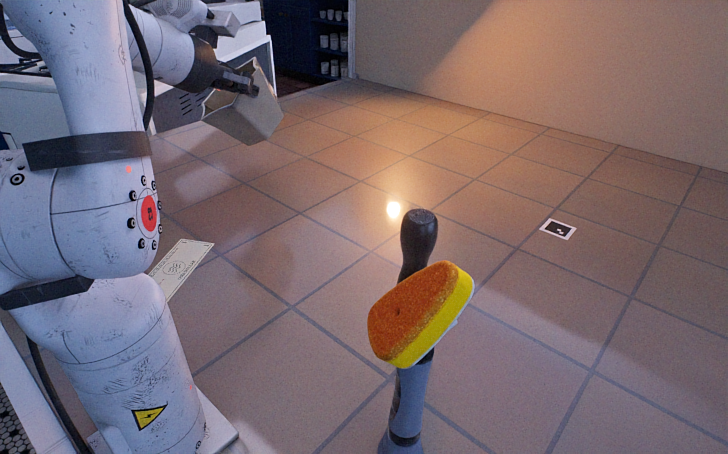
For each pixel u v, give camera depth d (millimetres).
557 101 1201
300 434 479
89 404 362
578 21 1087
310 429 484
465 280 315
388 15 1446
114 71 270
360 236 792
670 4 955
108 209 266
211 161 1045
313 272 707
